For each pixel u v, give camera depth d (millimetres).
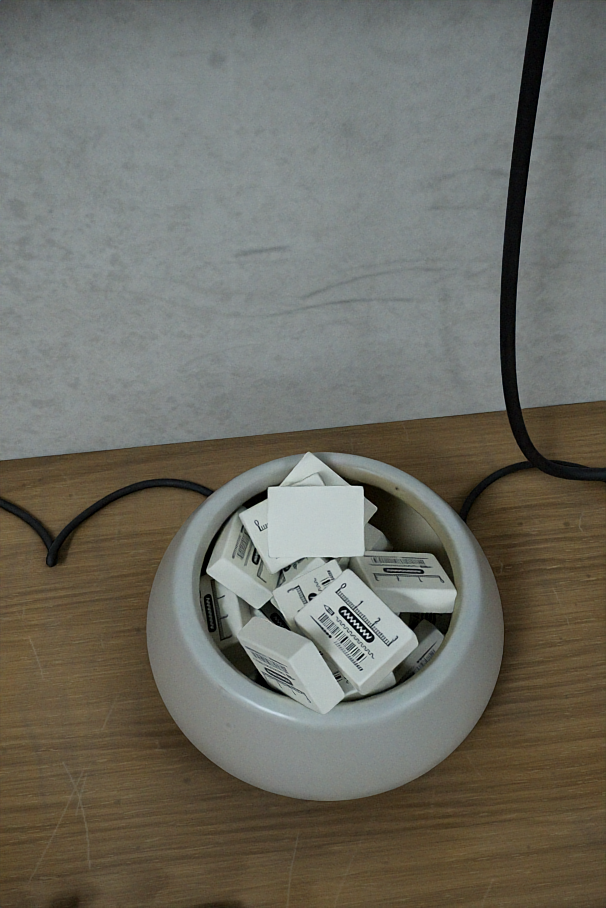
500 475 555
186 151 412
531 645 500
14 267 451
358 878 435
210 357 517
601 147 439
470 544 438
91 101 388
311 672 376
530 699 483
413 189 444
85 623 505
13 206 424
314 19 372
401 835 446
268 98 397
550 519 543
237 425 567
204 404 548
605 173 451
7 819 449
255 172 426
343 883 434
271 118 405
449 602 427
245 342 512
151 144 407
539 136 430
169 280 470
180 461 563
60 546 523
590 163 445
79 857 440
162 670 428
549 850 443
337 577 401
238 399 548
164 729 473
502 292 426
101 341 497
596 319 533
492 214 462
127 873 436
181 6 361
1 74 374
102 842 443
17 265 450
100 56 373
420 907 429
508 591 517
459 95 408
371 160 428
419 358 540
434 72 397
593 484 556
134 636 501
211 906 428
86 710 478
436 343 532
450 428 578
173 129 403
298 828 447
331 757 397
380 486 460
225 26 370
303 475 450
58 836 445
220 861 439
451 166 437
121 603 511
